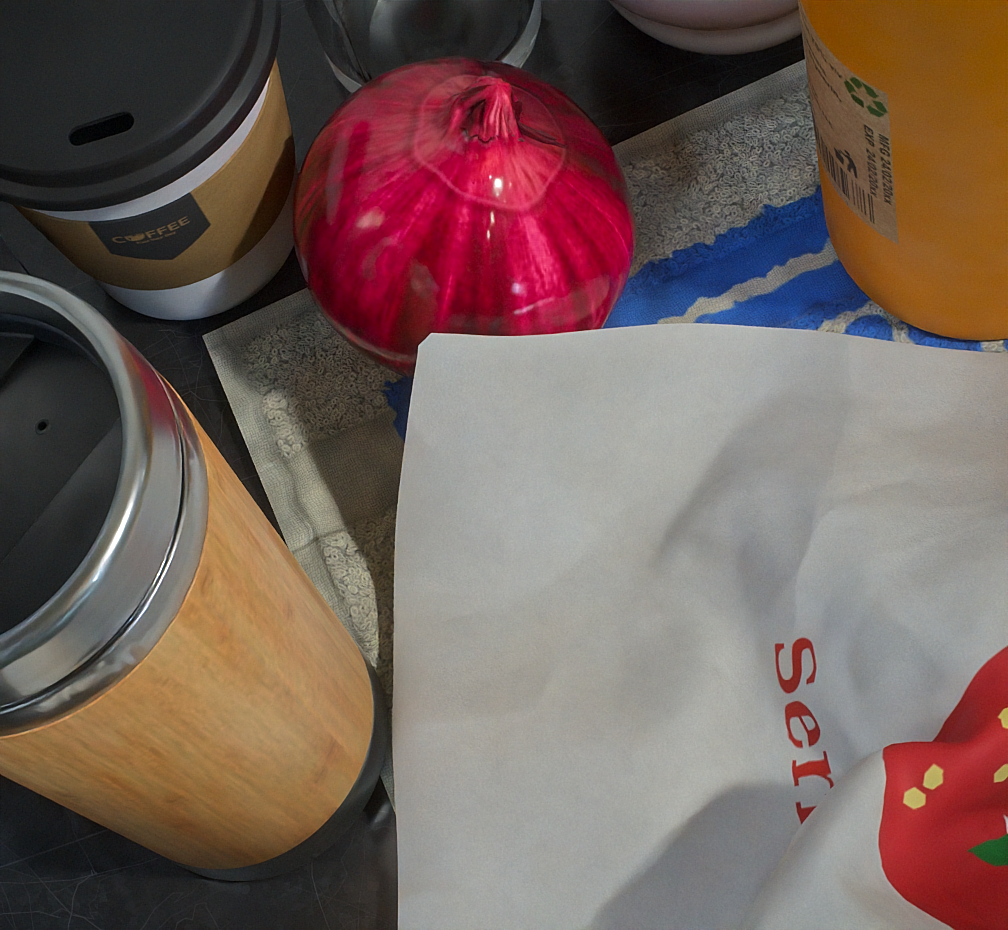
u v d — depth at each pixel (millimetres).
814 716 614
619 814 615
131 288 679
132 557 485
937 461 626
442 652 640
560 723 625
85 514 502
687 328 655
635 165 696
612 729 623
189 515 503
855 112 582
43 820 654
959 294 636
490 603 649
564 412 640
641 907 611
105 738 520
